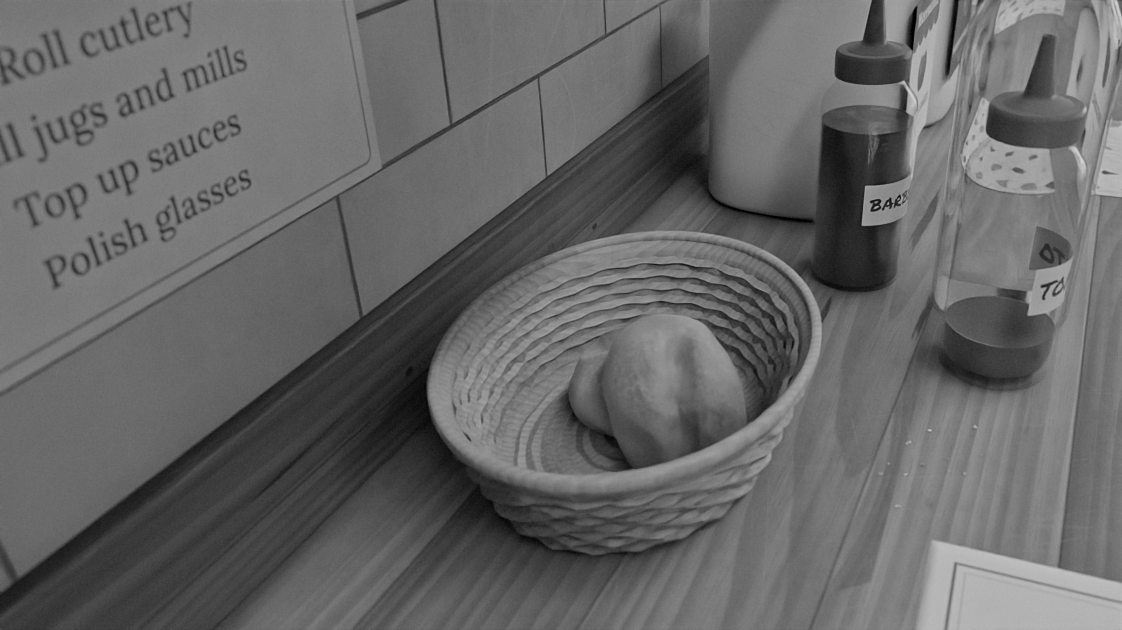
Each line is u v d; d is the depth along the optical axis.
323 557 0.465
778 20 0.685
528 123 0.618
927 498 0.474
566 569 0.448
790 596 0.425
